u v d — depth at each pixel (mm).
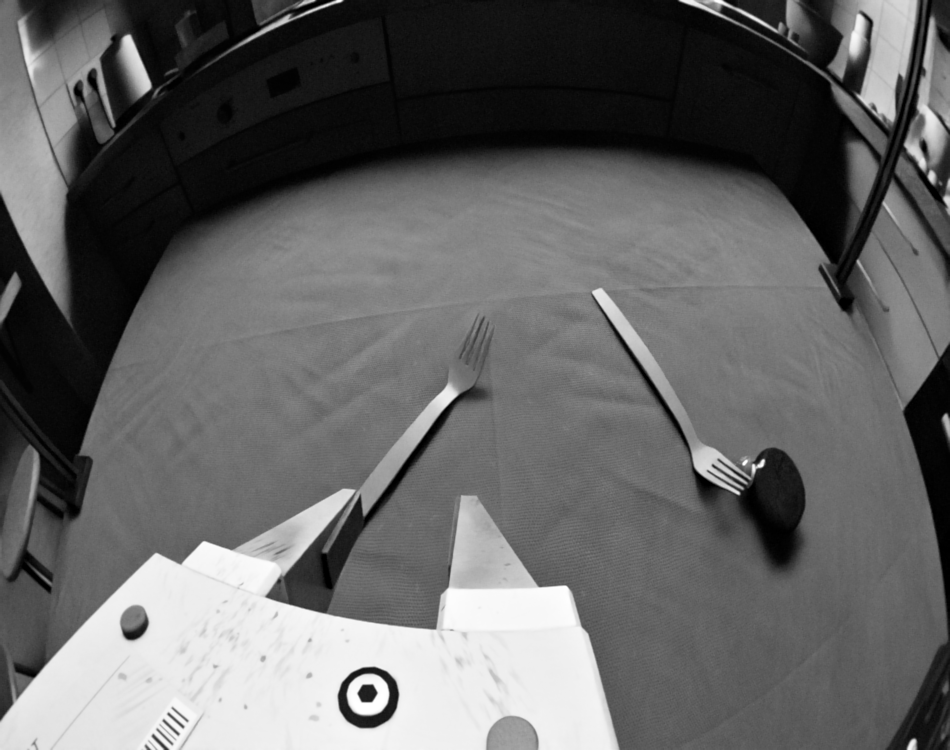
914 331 277
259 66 493
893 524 153
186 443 274
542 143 493
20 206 276
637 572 203
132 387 319
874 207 213
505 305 327
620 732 155
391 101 587
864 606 134
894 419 206
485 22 498
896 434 196
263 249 417
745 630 167
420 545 226
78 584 183
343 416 280
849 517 178
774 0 651
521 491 240
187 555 219
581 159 464
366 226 411
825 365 261
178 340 350
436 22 495
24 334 457
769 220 395
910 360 294
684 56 500
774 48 401
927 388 239
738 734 132
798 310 303
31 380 495
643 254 355
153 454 268
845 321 290
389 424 274
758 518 204
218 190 648
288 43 451
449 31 507
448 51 531
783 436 232
